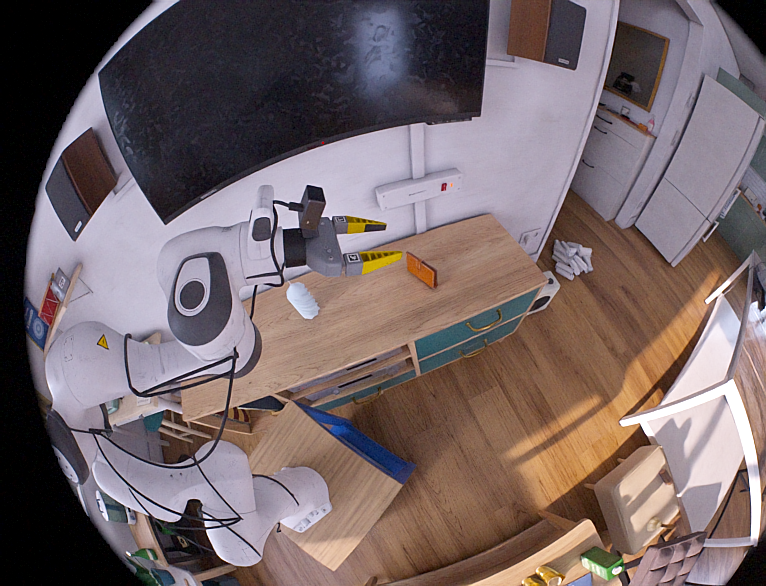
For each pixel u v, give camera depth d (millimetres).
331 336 751
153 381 178
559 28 302
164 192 337
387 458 940
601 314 1490
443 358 1075
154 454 730
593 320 1467
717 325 1144
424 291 842
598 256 1778
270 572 568
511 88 611
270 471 524
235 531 183
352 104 454
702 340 1091
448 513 908
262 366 685
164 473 157
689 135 992
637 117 1315
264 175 543
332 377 791
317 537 428
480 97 553
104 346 104
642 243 1905
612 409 1146
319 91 392
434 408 1205
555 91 651
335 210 759
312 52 306
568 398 1207
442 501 944
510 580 440
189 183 373
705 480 574
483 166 862
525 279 871
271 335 746
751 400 336
